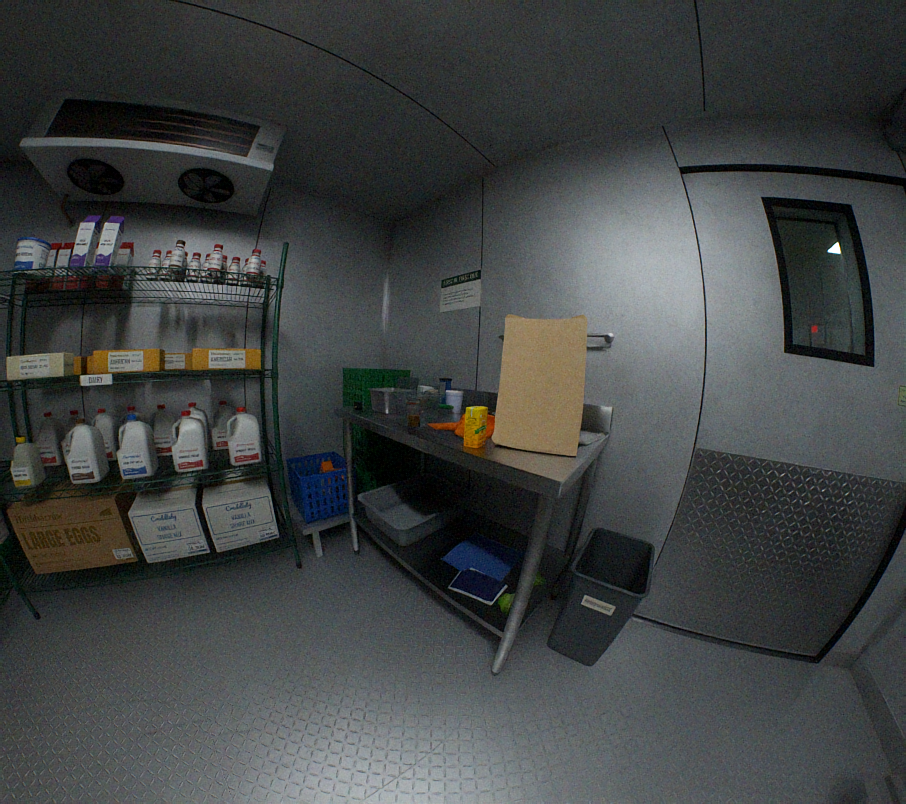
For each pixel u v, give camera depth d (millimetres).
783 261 343
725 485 574
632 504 810
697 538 629
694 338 634
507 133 822
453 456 628
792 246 862
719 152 365
